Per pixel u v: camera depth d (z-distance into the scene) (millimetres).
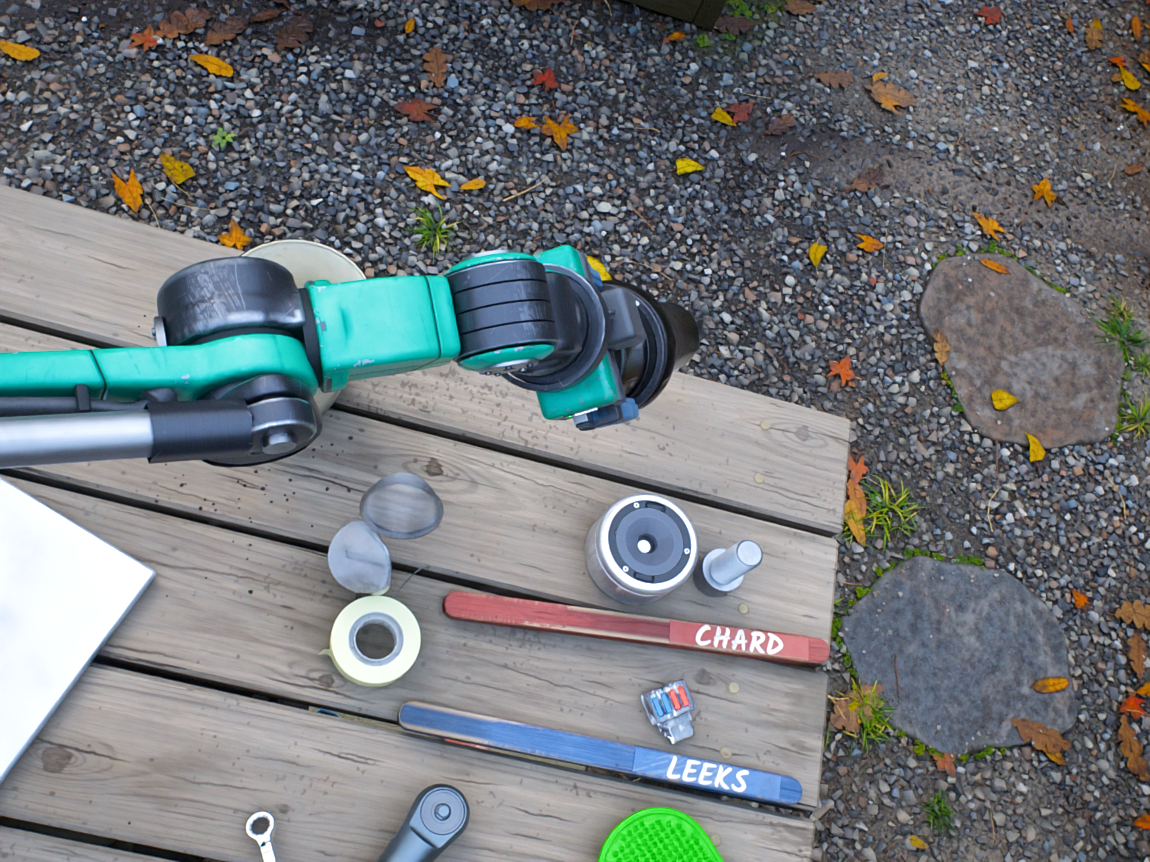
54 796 629
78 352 359
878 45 2152
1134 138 2234
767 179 1972
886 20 2187
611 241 1843
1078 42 2299
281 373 383
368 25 1881
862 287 1939
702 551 780
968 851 1618
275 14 1837
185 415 336
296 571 708
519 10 1976
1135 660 1791
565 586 747
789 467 821
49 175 1643
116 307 741
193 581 690
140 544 690
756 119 2012
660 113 1967
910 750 1651
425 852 635
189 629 680
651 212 1886
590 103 1933
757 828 720
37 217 750
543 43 1952
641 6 2045
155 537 694
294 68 1817
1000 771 1673
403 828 642
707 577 752
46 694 639
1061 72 2257
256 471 724
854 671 1668
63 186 1642
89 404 355
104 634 658
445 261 1755
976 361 1928
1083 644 1784
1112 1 2362
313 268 695
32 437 313
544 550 753
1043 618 1778
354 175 1769
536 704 714
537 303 420
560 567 751
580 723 717
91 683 655
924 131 2103
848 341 1882
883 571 1748
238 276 386
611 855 670
